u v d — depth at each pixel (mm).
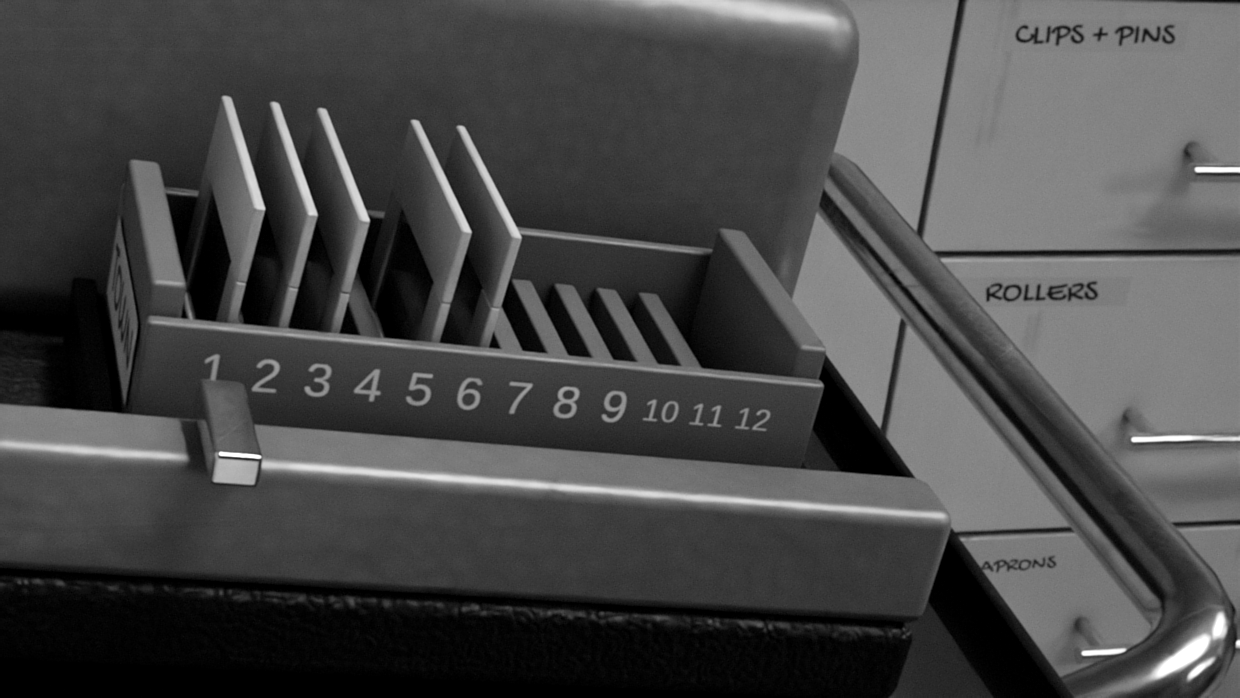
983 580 490
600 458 424
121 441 390
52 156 451
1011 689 474
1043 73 1424
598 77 473
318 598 409
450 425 423
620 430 433
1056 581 1604
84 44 443
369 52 458
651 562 423
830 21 484
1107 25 1420
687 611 432
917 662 480
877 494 437
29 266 460
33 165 451
